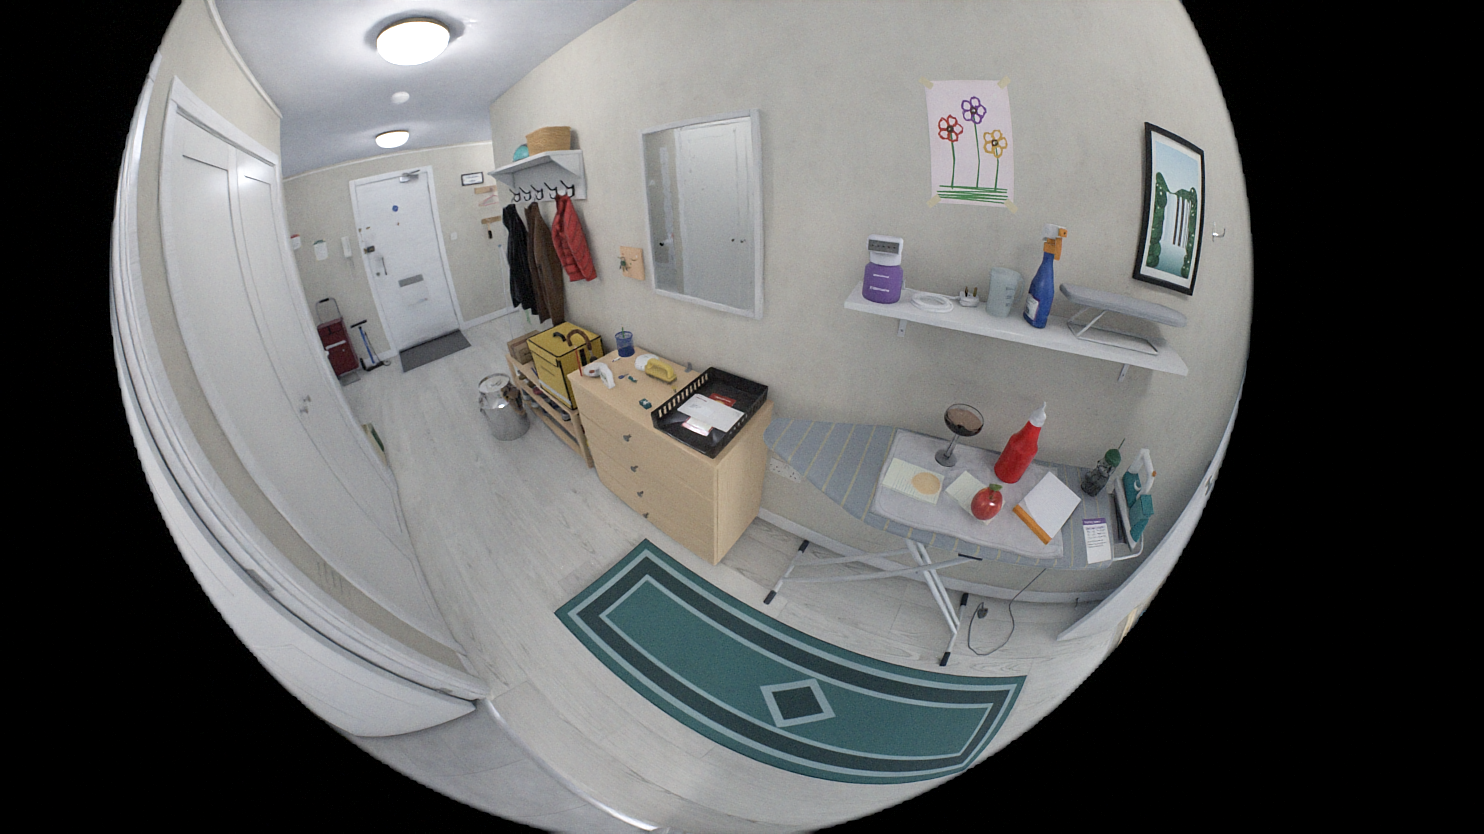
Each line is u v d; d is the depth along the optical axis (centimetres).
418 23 73.0
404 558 83.8
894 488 60.4
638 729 40.4
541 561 113.3
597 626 84.5
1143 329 26.8
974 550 37.6
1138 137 20.4
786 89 80.5
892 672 46.5
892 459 69.8
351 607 26.8
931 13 48.7
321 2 35.6
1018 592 46.9
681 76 100.9
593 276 160.8
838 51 67.7
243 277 44.4
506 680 51.9
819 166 81.8
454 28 89.9
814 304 94.2
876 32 59.6
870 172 73.3
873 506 58.0
